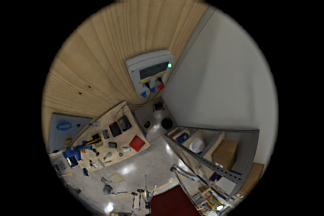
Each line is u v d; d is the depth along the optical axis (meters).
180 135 1.292
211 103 0.578
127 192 1.227
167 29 0.205
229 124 0.436
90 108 0.475
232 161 0.271
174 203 0.687
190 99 0.875
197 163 0.854
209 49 0.271
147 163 1.590
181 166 1.727
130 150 0.782
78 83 0.187
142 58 0.353
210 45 0.237
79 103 0.300
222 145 0.432
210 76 0.434
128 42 0.215
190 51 0.430
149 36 0.232
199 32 0.207
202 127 0.902
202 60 0.400
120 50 0.239
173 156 1.732
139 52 0.333
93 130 0.714
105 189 0.824
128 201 1.082
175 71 0.814
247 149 0.208
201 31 0.187
